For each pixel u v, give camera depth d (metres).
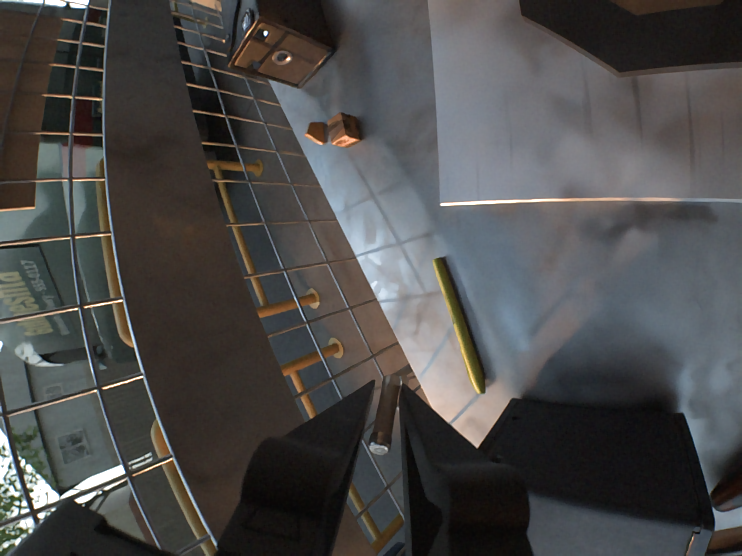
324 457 0.063
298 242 1.782
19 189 0.163
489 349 0.249
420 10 0.236
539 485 0.131
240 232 1.616
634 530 0.092
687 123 0.126
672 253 0.151
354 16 0.286
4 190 0.154
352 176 0.325
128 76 0.258
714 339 0.137
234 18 0.260
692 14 0.102
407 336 0.308
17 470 0.097
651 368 0.165
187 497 0.861
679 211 0.145
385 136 0.288
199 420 0.175
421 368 0.301
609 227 0.176
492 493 0.055
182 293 0.209
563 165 0.182
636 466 0.120
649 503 0.095
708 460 0.137
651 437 0.136
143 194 0.220
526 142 0.196
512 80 0.192
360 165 0.315
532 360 0.225
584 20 0.144
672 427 0.137
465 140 0.226
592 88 0.159
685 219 0.143
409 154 0.273
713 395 0.137
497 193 0.217
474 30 0.201
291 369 1.418
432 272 0.277
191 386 0.182
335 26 0.307
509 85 0.195
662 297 0.158
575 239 0.193
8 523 0.081
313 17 0.294
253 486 0.055
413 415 0.099
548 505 0.122
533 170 0.196
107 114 0.224
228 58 0.281
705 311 0.140
